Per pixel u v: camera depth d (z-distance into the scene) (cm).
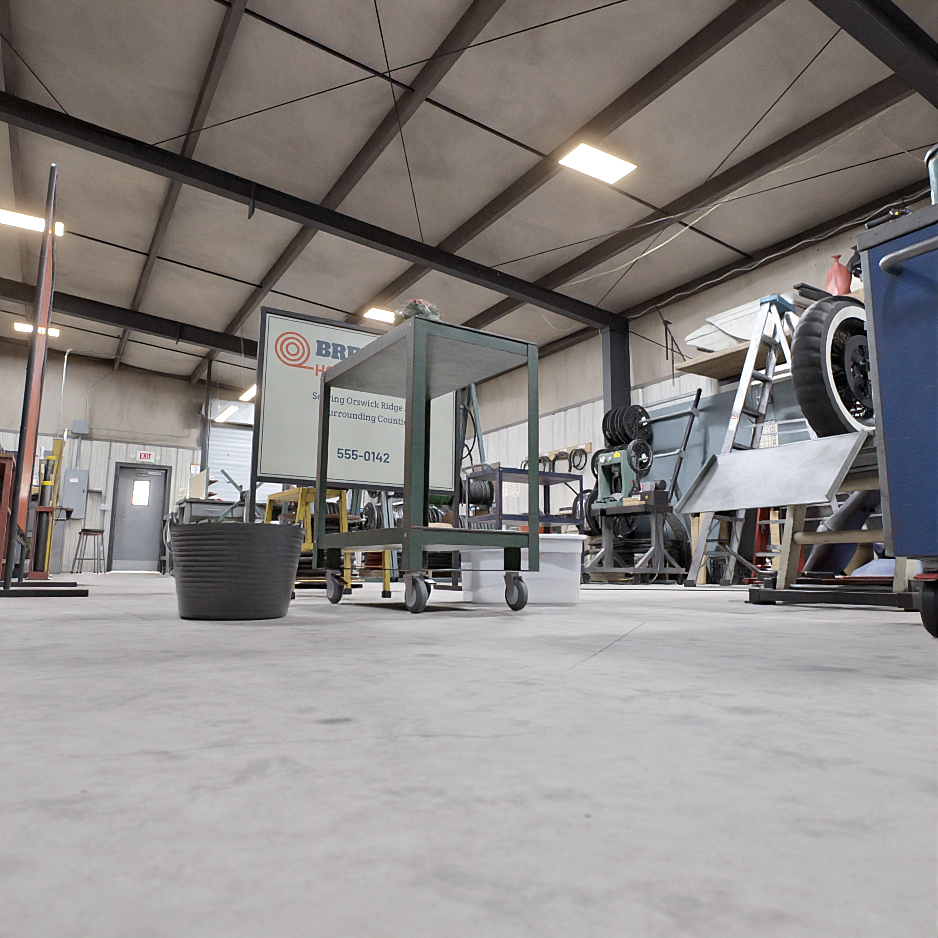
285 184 700.7
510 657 99.3
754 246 744.7
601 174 609.2
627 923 24.4
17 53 516.2
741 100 536.5
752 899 26.3
